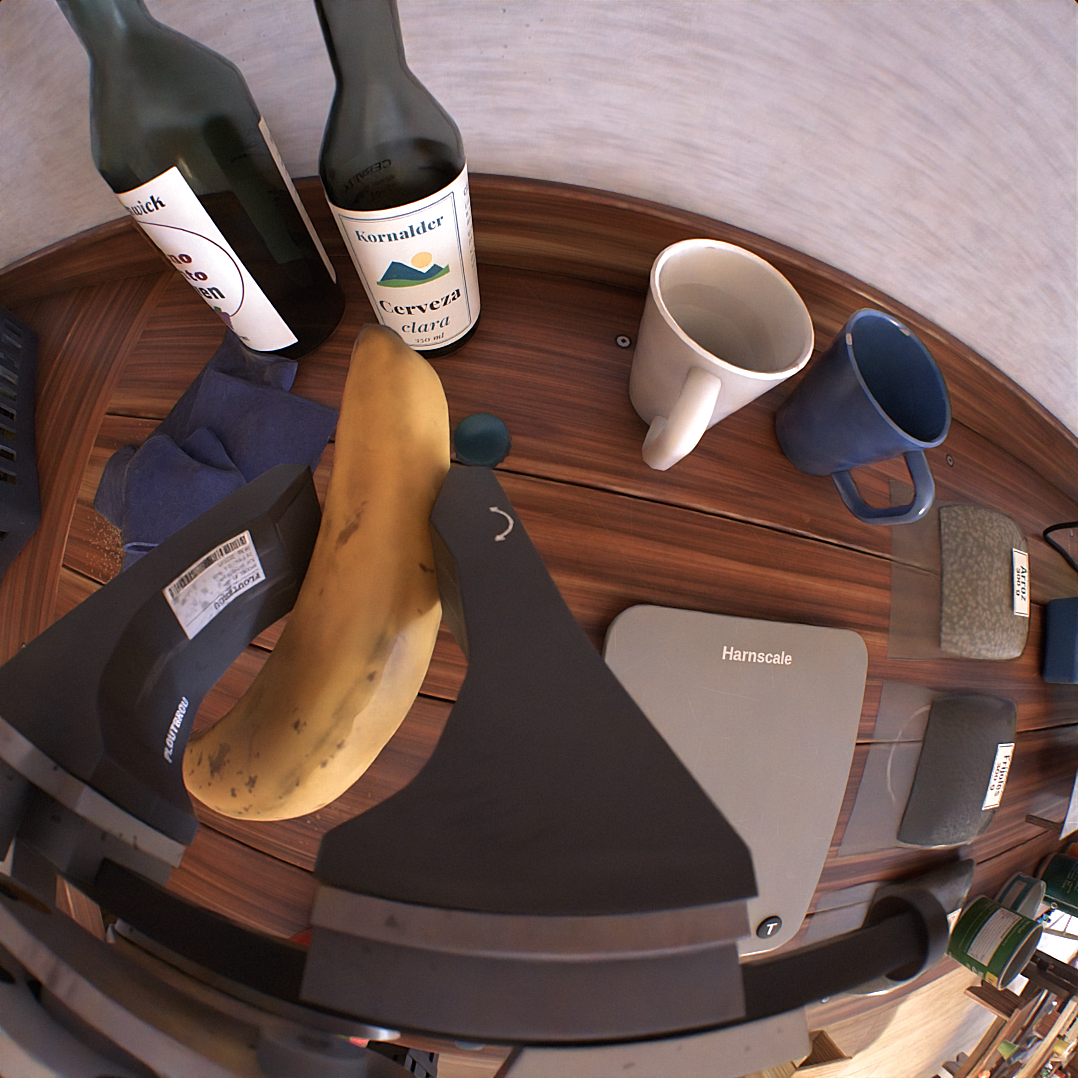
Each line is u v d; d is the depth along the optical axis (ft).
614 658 0.666
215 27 0.245
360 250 0.500
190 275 0.477
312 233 0.594
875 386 0.671
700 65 0.355
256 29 0.278
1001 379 0.644
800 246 0.641
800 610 0.753
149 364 0.782
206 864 0.599
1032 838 0.658
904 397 0.617
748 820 0.625
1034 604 0.794
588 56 0.380
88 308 0.814
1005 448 0.858
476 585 0.202
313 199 0.658
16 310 0.817
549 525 0.757
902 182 0.403
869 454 0.596
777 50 0.288
